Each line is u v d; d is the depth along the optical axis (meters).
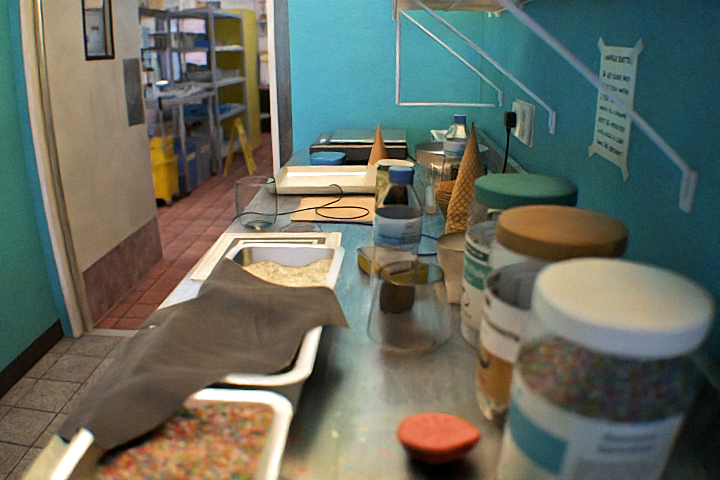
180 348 0.543
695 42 0.498
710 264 0.489
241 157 6.405
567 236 0.439
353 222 1.118
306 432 0.504
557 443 0.330
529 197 0.561
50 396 1.917
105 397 0.445
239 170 5.713
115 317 2.566
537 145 1.149
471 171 0.885
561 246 0.427
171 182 4.395
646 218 0.635
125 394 0.450
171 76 5.226
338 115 1.963
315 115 1.966
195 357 0.543
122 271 2.727
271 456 0.385
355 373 0.601
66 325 2.344
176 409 0.446
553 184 0.609
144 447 0.419
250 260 0.817
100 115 2.455
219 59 6.299
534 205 0.527
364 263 0.868
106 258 2.557
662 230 0.593
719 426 0.412
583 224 0.469
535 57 1.142
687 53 0.517
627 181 0.691
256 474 0.374
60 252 2.220
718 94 0.465
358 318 0.726
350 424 0.516
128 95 2.729
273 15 1.838
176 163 4.499
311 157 1.559
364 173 1.536
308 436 0.498
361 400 0.553
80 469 0.371
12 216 1.998
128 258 2.796
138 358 0.521
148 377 0.470
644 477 0.322
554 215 0.495
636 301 0.323
